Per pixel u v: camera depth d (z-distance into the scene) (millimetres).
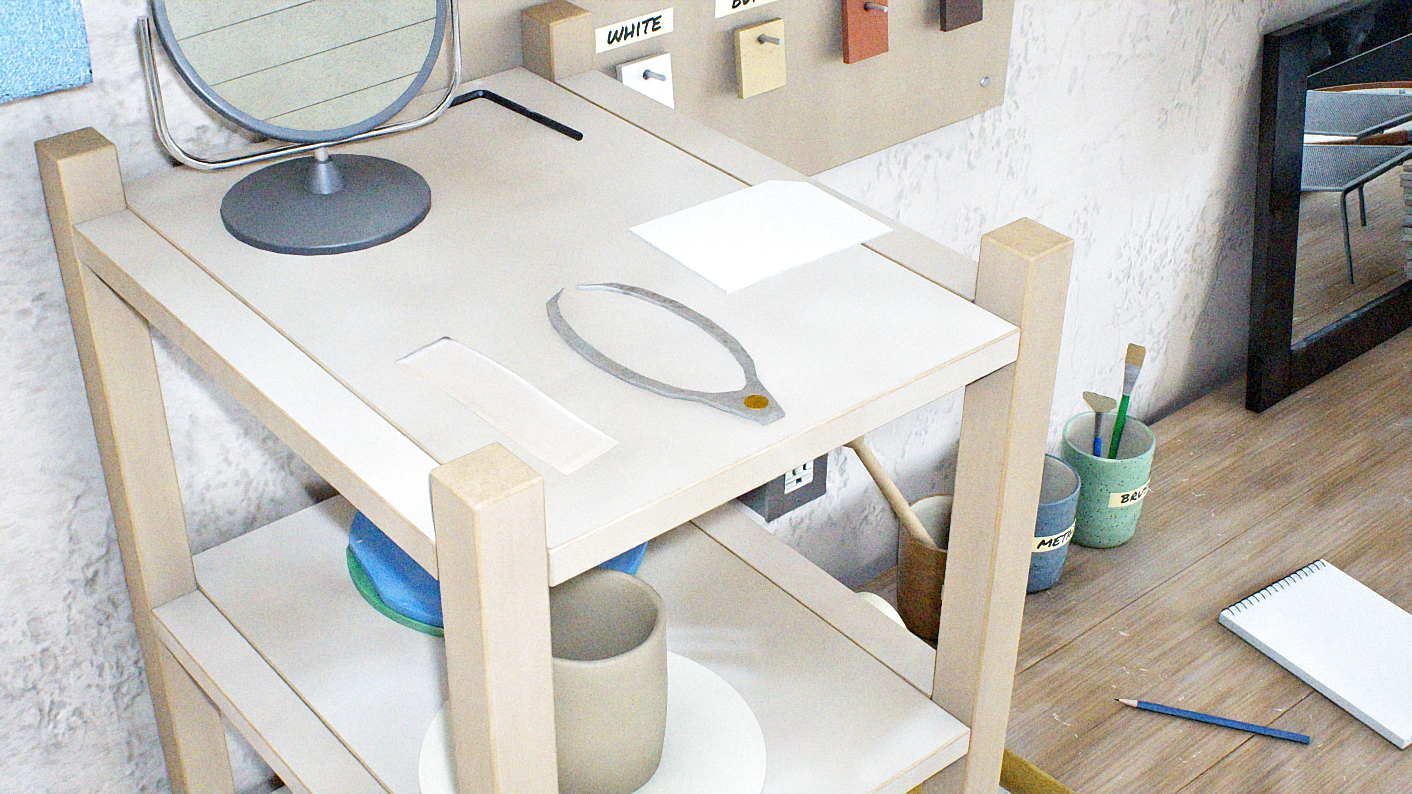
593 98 1157
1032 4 1571
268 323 914
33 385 1093
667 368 877
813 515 1687
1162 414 2051
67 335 1093
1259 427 1992
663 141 1102
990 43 1526
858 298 937
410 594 1143
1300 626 1683
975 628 1030
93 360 1057
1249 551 1800
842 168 1500
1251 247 2018
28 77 901
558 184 1050
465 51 1174
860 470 1704
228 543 1212
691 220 1008
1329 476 1913
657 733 998
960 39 1498
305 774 1029
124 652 1226
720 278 951
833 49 1402
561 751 978
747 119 1373
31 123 1020
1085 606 1725
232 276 953
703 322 910
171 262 966
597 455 812
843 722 1069
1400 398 2045
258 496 1243
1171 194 1857
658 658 969
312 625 1141
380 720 1067
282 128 945
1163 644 1678
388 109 970
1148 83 1741
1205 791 1518
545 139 1103
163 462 1111
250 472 1230
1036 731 1578
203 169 1064
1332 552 1800
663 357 886
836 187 1505
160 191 1038
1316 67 1878
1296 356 2024
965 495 995
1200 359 2054
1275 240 1925
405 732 1059
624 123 1124
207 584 1175
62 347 1094
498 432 829
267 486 1245
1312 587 1733
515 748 794
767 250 978
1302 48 1851
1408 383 2072
